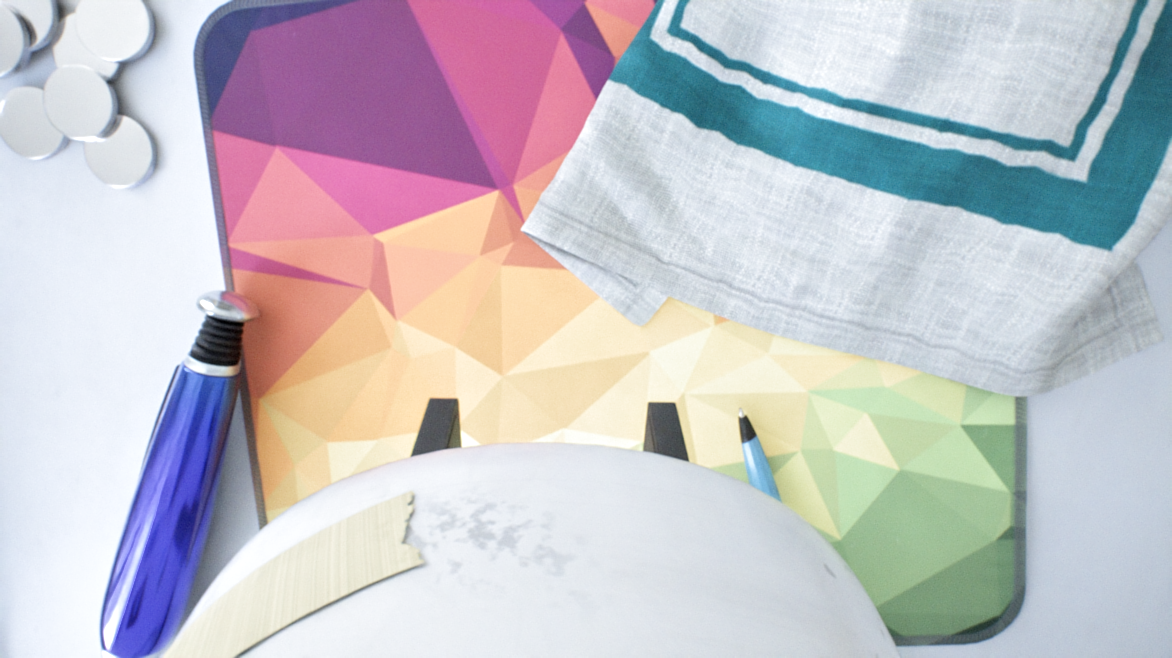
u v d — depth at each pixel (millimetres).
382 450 232
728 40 204
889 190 192
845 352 216
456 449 67
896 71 179
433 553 52
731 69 206
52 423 242
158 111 225
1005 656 230
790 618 52
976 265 195
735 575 53
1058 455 220
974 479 220
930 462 220
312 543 56
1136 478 220
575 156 206
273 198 223
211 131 221
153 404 238
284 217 224
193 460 216
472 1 211
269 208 223
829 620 54
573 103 213
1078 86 171
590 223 210
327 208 222
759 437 223
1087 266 182
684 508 59
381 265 223
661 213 212
